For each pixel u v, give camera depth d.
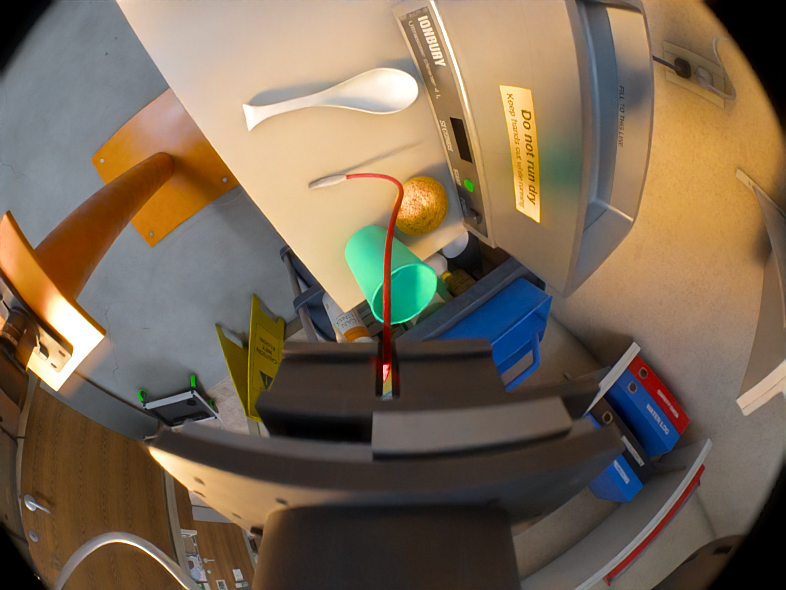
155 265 0.972
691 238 0.255
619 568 0.215
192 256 1.046
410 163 0.290
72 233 0.237
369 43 0.186
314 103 0.198
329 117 0.224
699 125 0.128
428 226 0.314
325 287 0.351
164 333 1.185
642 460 0.352
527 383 0.856
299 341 0.070
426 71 0.201
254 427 1.175
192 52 0.127
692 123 0.140
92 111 0.437
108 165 0.609
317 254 0.316
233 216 1.037
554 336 0.905
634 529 0.263
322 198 0.276
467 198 0.309
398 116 0.248
